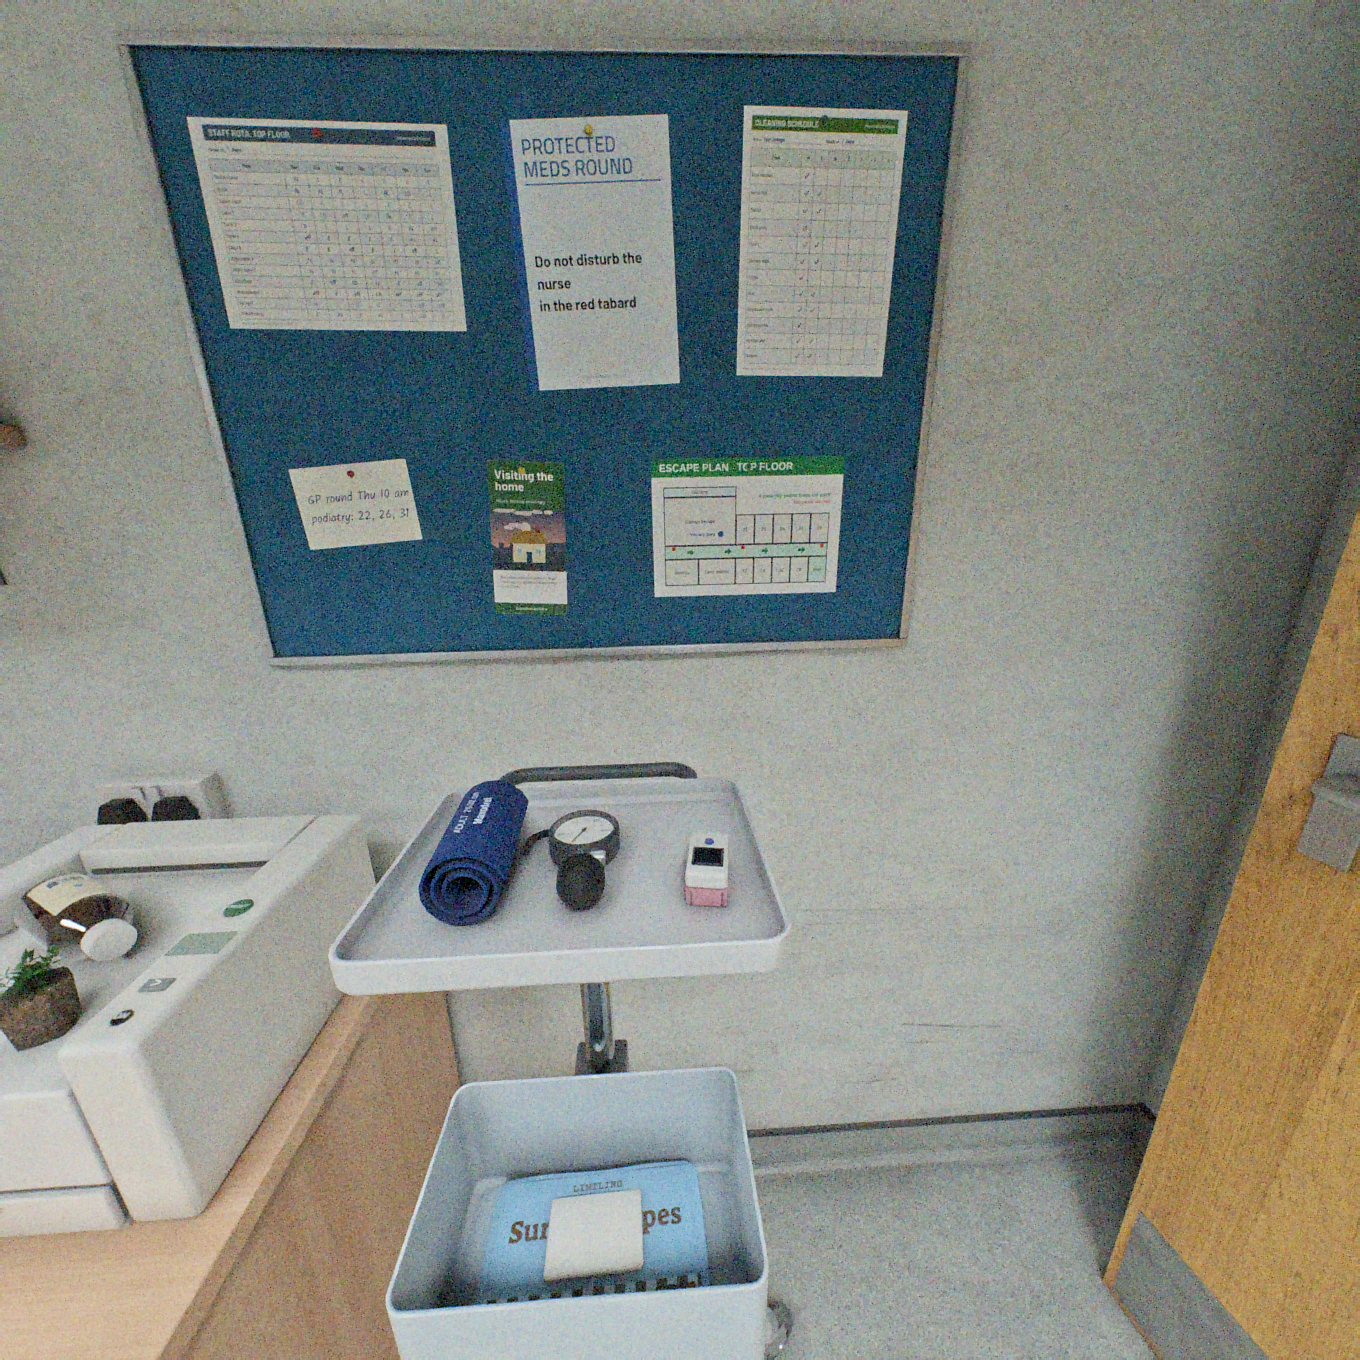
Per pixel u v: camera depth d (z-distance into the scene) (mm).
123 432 656
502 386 651
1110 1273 889
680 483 692
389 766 798
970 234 640
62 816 795
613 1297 369
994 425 703
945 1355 833
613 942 380
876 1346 844
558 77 571
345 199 591
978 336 672
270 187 585
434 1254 446
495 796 459
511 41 557
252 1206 446
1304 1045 624
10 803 785
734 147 596
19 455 658
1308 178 641
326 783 800
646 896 427
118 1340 368
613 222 609
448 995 923
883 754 832
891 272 636
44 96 564
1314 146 632
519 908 416
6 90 561
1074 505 737
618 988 936
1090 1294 895
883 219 621
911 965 953
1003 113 608
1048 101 607
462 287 621
